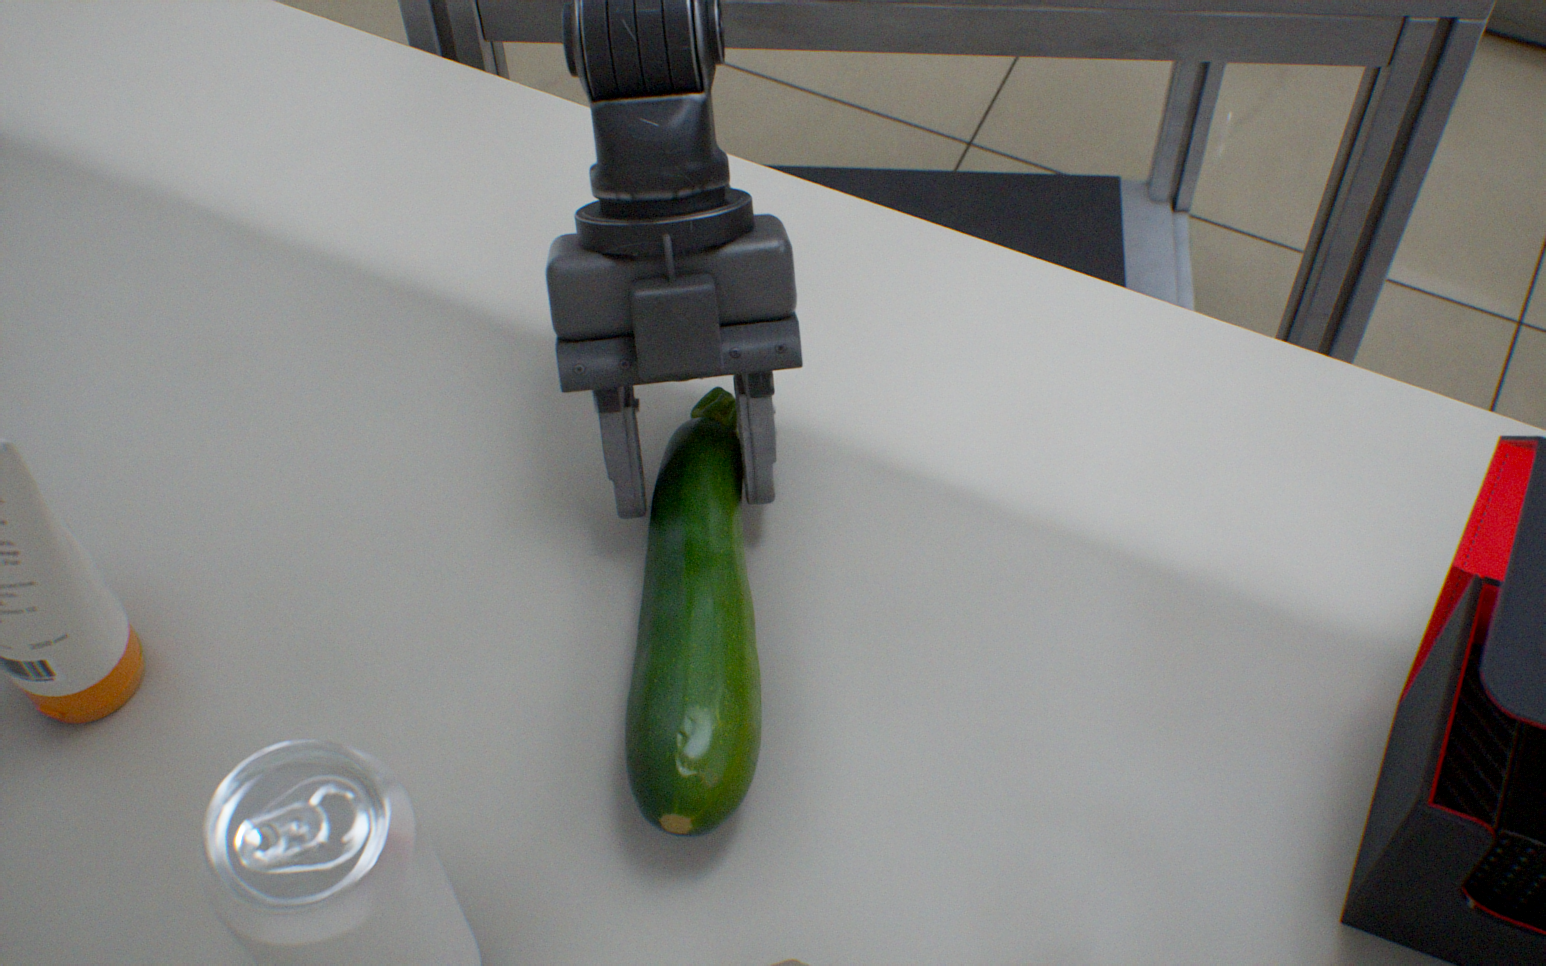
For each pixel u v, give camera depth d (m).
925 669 0.774
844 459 0.829
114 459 0.834
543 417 0.843
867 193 1.732
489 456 0.832
